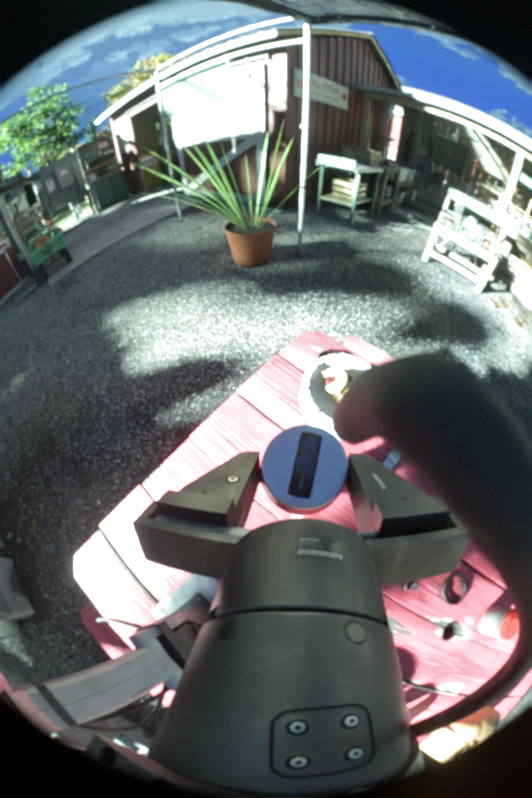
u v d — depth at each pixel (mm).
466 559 335
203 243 2382
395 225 2869
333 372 482
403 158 3521
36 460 1129
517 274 1932
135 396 1373
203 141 2466
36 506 973
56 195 3086
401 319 1711
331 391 471
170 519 97
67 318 1846
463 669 172
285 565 57
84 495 1052
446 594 303
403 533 86
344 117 2168
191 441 495
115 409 1332
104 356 1553
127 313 1793
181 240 2471
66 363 1541
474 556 334
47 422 1276
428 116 2178
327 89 1535
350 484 155
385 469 140
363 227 2689
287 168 2396
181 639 190
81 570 332
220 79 882
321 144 2402
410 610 302
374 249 2330
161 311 1771
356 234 2524
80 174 3210
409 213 3358
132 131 2809
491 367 1481
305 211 2925
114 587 326
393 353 1530
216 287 1902
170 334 1633
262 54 899
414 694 169
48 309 1982
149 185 4689
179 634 195
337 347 622
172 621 205
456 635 239
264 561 60
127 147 3273
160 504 98
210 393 1383
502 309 1932
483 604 264
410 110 2305
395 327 1661
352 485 148
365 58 1063
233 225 1910
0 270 1967
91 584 320
